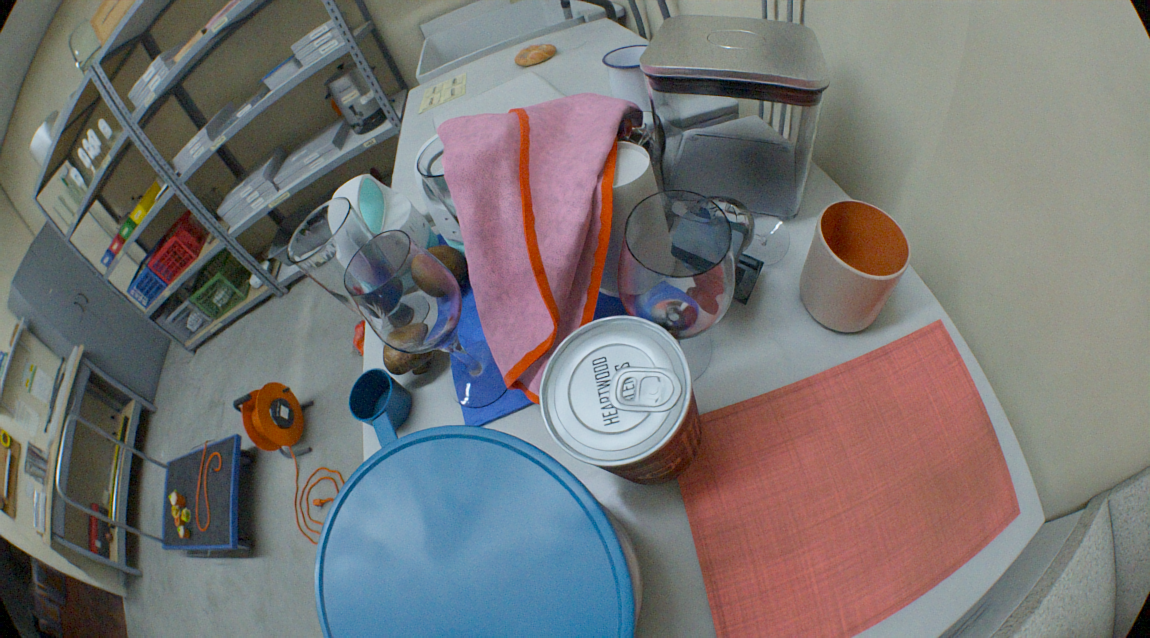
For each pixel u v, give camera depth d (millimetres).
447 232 386
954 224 270
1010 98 140
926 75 225
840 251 303
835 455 232
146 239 1657
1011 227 193
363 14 1394
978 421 198
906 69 247
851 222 272
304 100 1617
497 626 133
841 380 259
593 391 191
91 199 1095
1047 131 114
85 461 1153
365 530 168
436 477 178
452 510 167
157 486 1456
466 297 395
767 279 328
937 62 203
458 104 691
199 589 1028
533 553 149
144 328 2014
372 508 175
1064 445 141
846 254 302
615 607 130
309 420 1435
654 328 197
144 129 1167
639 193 273
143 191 1423
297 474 1292
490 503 165
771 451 249
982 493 168
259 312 1993
